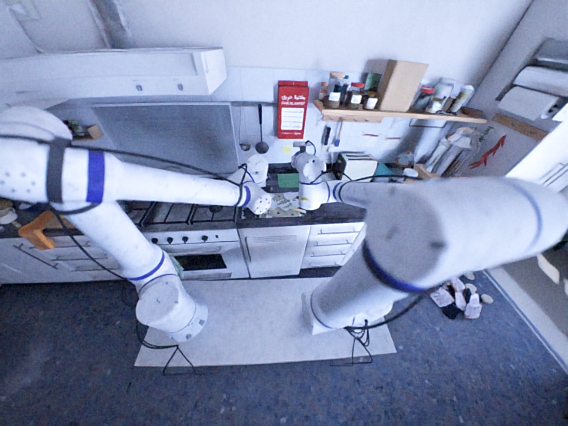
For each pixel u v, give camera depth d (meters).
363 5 0.809
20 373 1.075
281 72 0.985
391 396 1.141
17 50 0.693
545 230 0.169
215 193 0.532
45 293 1.471
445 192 0.165
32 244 1.002
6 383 1.026
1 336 1.207
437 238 0.148
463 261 0.154
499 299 1.637
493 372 1.229
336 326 0.536
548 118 0.810
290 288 0.937
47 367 1.121
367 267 0.279
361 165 1.283
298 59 0.953
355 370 1.242
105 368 1.159
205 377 1.175
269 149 1.335
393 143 1.397
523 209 0.164
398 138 1.368
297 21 0.836
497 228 0.154
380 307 0.625
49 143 0.258
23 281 1.343
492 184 0.183
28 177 0.240
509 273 1.847
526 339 1.384
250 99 1.072
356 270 0.317
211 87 0.668
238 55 0.913
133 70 0.572
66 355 1.183
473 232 0.149
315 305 0.570
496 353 1.317
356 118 1.208
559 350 1.315
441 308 1.570
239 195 0.610
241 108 1.104
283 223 1.065
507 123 0.974
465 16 0.853
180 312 0.626
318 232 1.210
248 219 1.067
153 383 1.130
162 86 0.611
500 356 1.301
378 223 0.223
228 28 0.829
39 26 0.715
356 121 1.223
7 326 1.259
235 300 0.880
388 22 0.862
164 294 0.621
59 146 0.266
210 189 0.516
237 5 0.773
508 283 1.761
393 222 0.197
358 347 0.761
